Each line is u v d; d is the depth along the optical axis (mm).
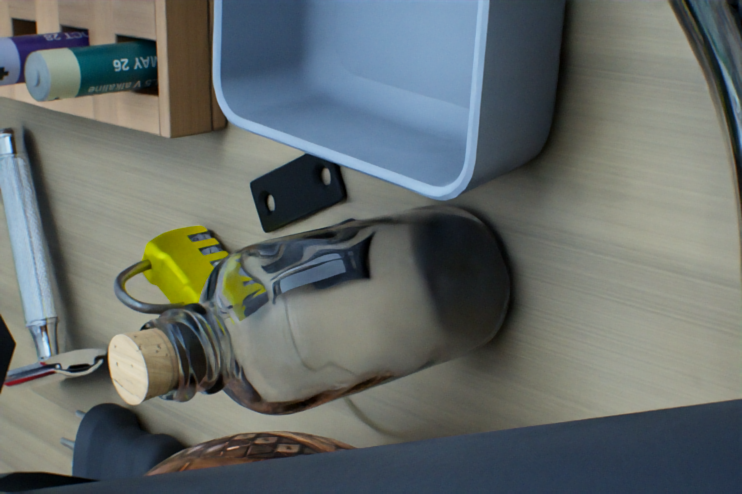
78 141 488
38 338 501
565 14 319
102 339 502
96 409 484
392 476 69
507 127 308
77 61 392
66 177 499
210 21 410
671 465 65
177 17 401
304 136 345
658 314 316
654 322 317
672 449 66
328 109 364
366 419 400
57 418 538
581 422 73
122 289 408
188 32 404
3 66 413
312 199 395
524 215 340
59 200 506
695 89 297
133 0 408
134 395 292
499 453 70
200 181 438
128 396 294
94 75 396
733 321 301
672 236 309
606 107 316
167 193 453
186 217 448
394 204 374
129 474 467
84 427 482
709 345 307
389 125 351
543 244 337
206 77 412
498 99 302
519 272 345
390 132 347
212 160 431
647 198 312
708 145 297
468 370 365
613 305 325
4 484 88
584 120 321
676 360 314
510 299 349
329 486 69
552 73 316
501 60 299
